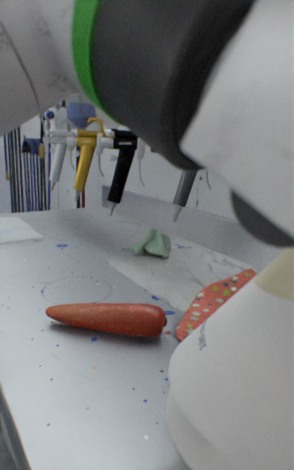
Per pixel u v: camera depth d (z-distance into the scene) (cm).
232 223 72.3
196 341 22.9
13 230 86.1
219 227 75.6
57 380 33.6
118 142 67.7
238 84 10.1
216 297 51.7
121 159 68.7
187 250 76.7
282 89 9.3
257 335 19.2
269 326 19.0
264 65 9.6
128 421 29.1
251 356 18.9
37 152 175.1
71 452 25.9
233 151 10.5
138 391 32.6
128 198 107.1
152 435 27.8
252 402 17.9
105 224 97.2
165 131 14.2
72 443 26.7
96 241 80.4
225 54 12.4
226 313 21.8
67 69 17.8
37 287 54.2
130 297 52.2
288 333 18.5
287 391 17.5
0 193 289.3
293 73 9.1
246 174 10.3
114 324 40.4
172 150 15.5
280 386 17.7
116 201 71.1
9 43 16.6
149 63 12.9
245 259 70.5
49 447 26.3
